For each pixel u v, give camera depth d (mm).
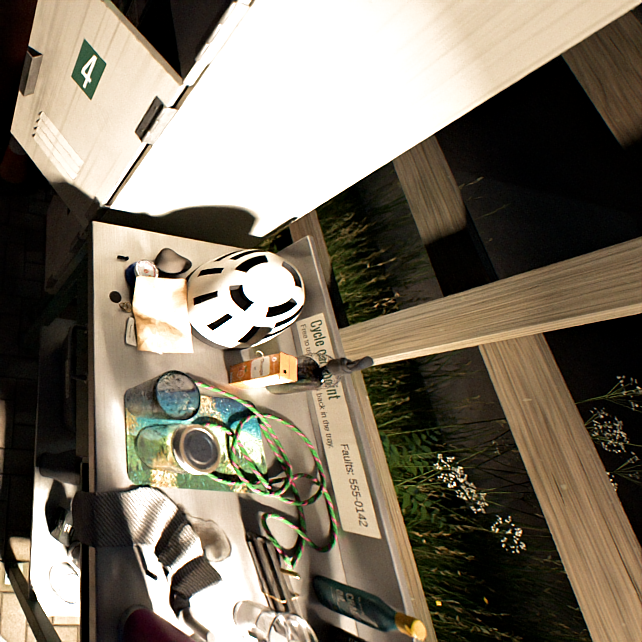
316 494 646
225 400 688
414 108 555
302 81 530
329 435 673
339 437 655
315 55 495
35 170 1887
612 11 424
